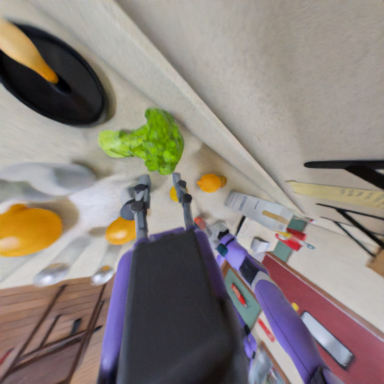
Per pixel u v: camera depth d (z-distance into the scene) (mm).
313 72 119
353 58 100
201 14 112
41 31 131
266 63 128
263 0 91
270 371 2874
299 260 1566
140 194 98
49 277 158
